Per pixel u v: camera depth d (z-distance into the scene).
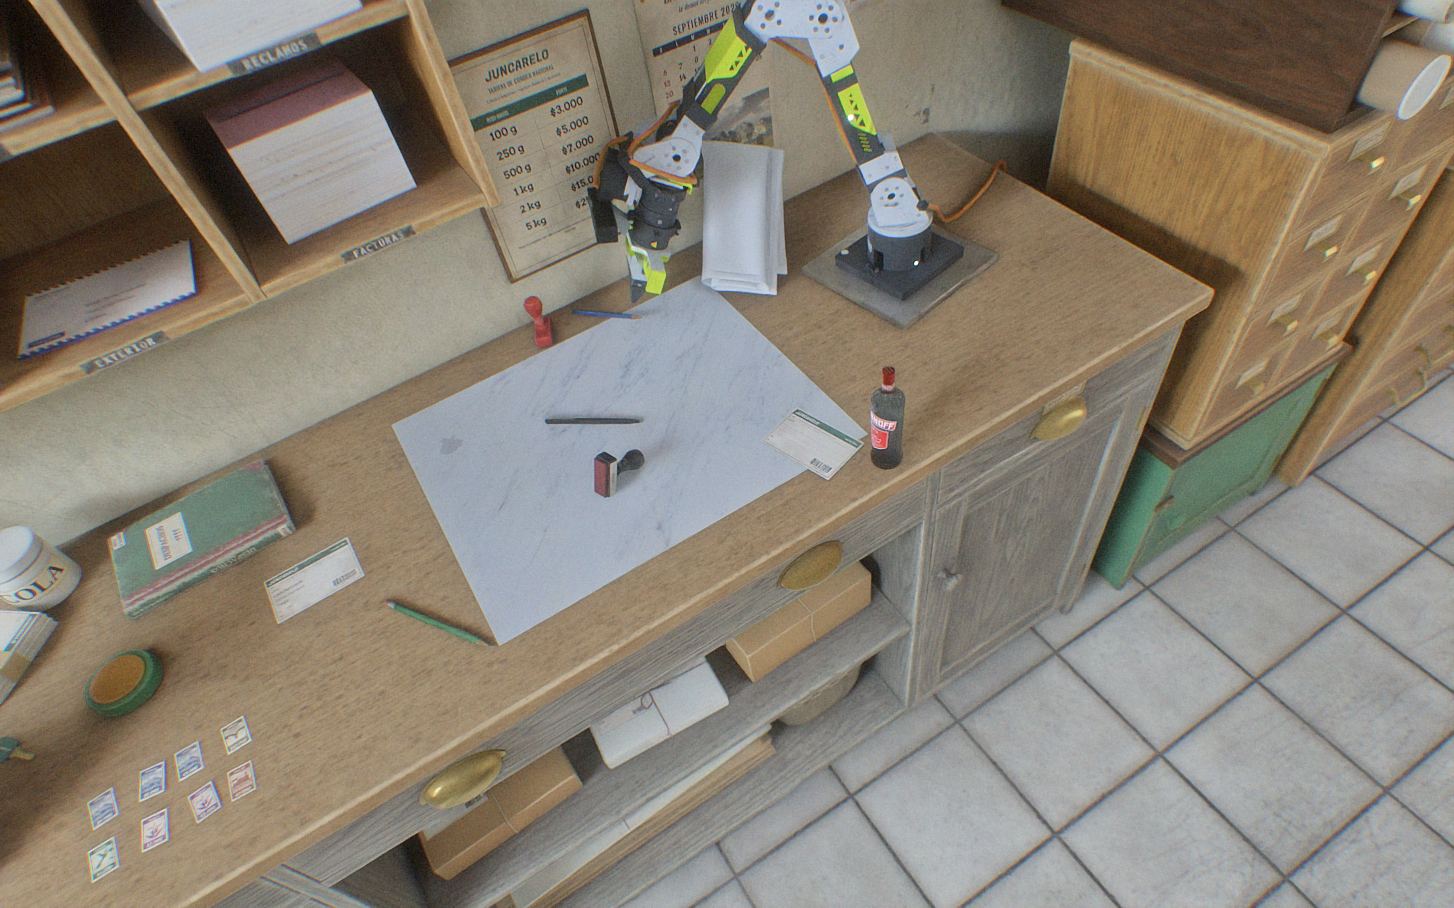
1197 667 1.763
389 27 0.859
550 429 1.159
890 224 1.187
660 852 1.578
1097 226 1.286
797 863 1.622
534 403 1.196
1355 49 0.996
